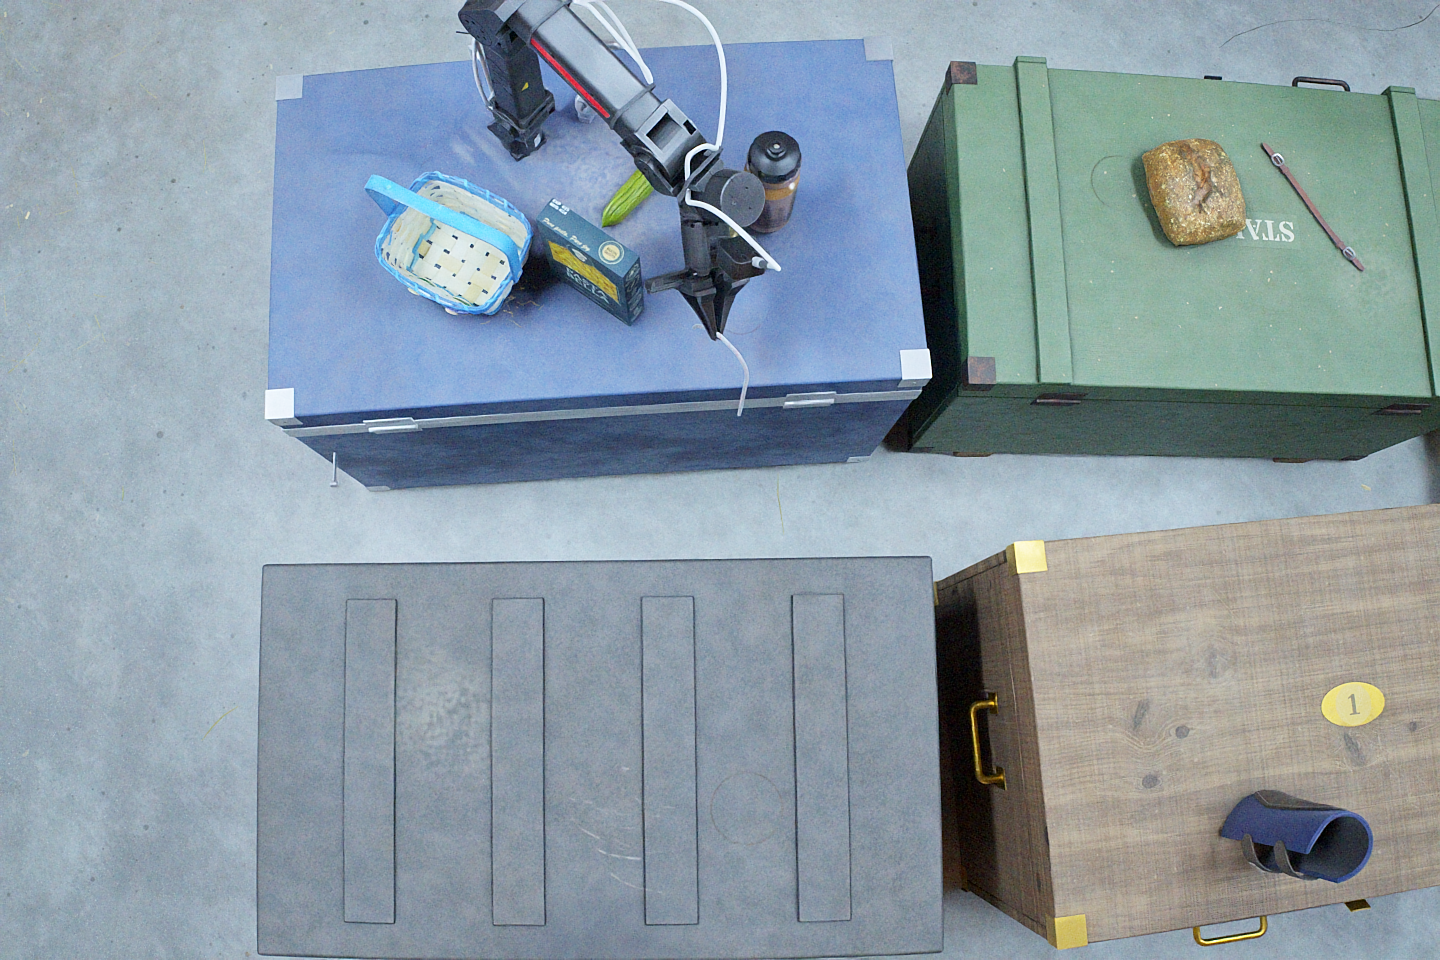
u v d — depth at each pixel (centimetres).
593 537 216.9
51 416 220.4
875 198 162.3
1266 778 146.8
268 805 150.3
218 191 228.1
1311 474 219.4
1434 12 237.3
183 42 233.9
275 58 233.1
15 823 207.4
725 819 150.4
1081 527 217.5
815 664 153.2
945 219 183.2
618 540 216.8
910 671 153.6
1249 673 149.1
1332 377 168.9
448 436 174.8
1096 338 169.6
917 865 149.5
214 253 225.9
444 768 151.3
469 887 148.8
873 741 152.1
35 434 219.8
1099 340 169.5
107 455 219.1
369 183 138.0
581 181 162.5
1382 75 234.3
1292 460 217.2
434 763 151.4
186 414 220.5
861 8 235.2
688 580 155.5
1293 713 148.2
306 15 234.8
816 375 158.0
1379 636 149.9
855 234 161.4
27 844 206.8
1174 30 235.3
